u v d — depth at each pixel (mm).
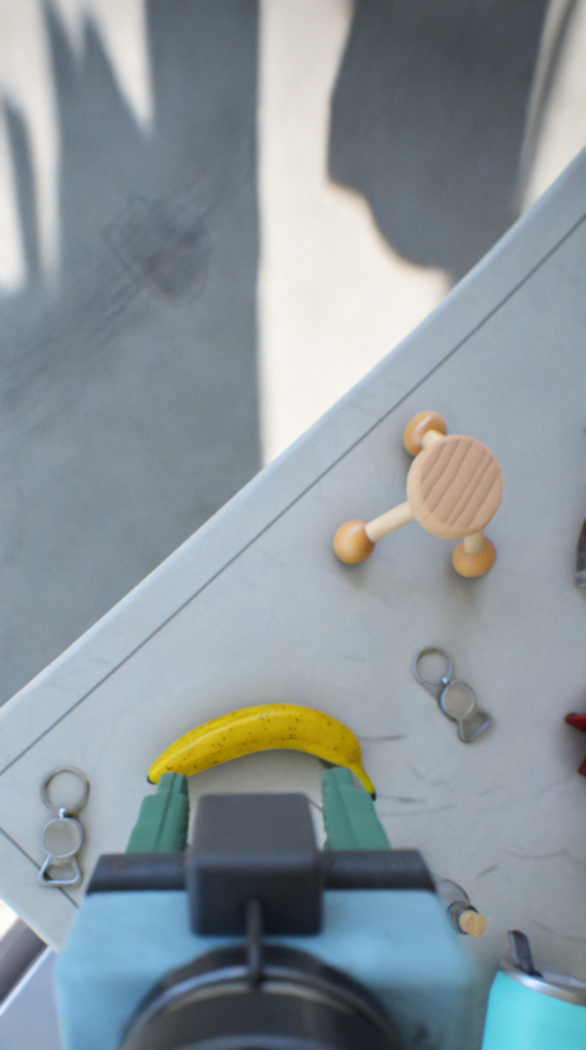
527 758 527
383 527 457
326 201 1268
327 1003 117
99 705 458
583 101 1357
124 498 1195
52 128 1172
